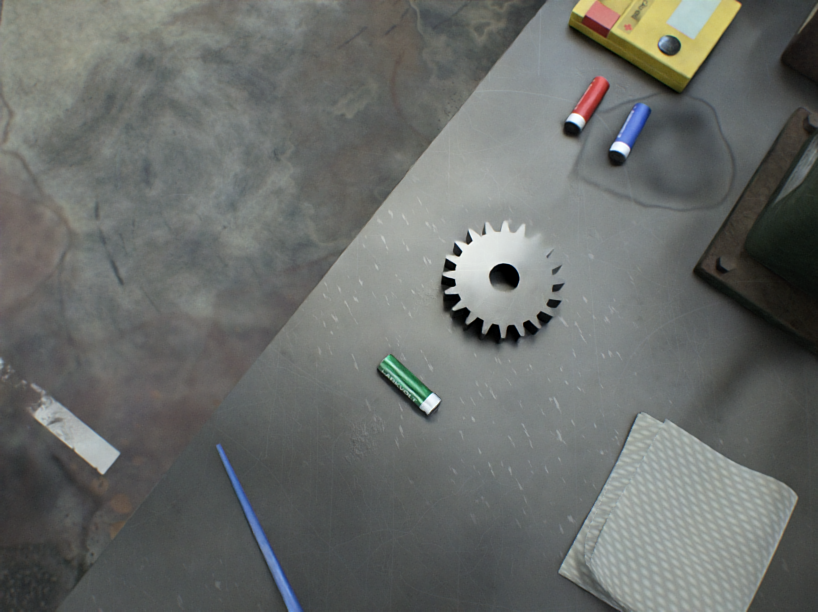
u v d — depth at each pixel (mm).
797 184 456
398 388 497
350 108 1544
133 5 1607
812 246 453
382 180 1500
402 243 526
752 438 493
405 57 1582
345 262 522
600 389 500
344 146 1519
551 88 564
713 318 516
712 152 552
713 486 477
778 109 564
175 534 468
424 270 521
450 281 507
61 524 1301
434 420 492
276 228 1466
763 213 499
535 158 547
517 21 1614
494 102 560
